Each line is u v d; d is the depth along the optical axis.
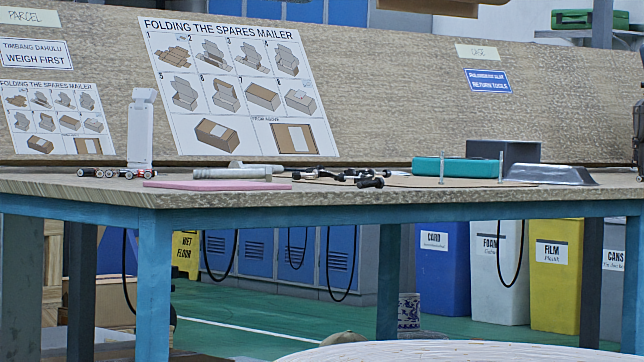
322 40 3.401
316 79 3.333
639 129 3.484
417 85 3.548
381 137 3.388
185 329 6.715
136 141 2.801
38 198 2.503
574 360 0.471
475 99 3.667
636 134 3.504
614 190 3.002
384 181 2.849
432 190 2.649
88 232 3.194
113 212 2.365
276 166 2.993
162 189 2.362
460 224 7.413
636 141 3.500
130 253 6.104
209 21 3.196
